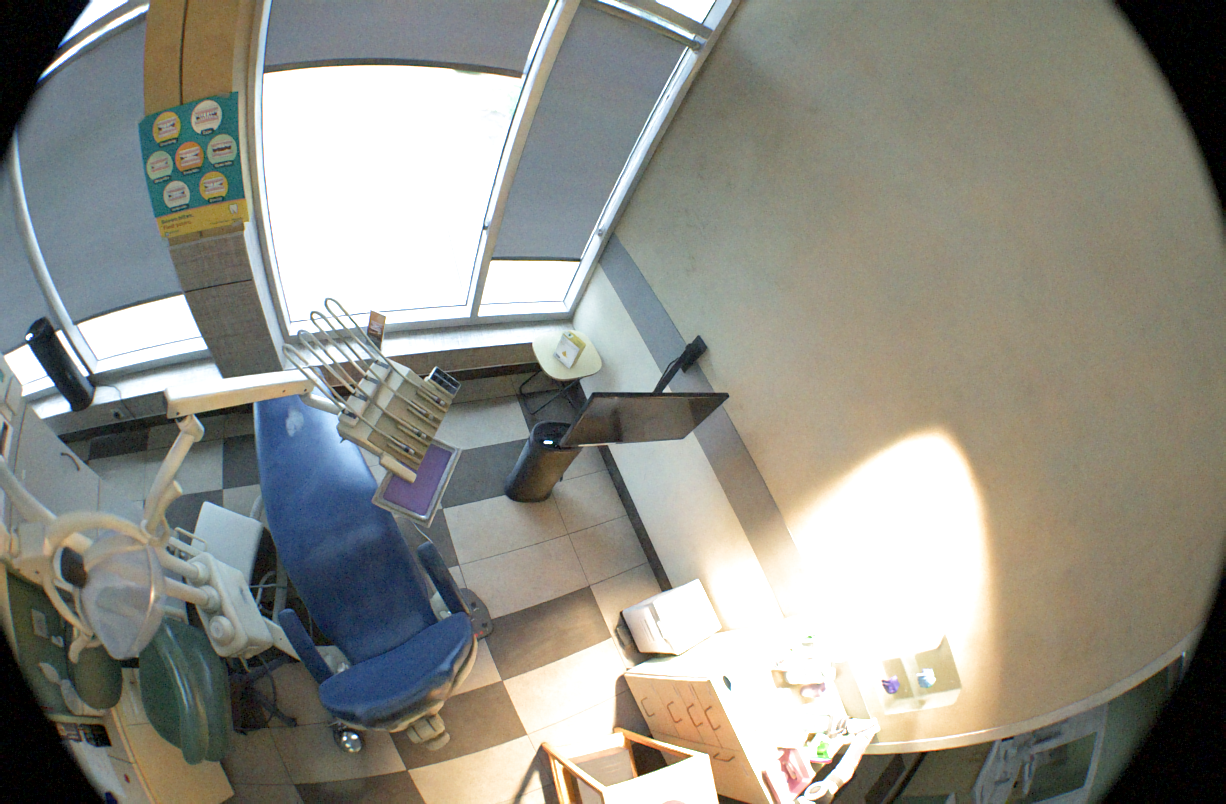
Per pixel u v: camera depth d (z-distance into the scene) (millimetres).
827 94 916
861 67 779
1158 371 229
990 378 707
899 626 935
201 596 621
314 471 1249
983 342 713
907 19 566
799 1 832
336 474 1273
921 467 905
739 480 1539
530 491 1999
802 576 1293
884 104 772
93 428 926
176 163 586
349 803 828
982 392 731
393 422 1136
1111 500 363
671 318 1767
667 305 1777
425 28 866
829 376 1156
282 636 936
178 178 629
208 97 512
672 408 1356
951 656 745
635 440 1516
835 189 1008
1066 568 463
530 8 940
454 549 1803
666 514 1978
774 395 1355
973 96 526
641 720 1597
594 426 1323
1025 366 612
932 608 840
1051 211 456
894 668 924
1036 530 573
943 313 804
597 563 2047
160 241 856
